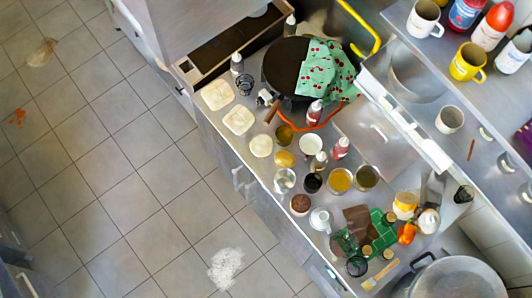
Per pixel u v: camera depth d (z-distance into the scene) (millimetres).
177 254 2822
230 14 975
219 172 2999
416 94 1559
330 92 2219
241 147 2149
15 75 3219
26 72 3228
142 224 2879
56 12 3404
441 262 1877
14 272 2203
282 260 2821
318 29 2331
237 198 2945
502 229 2011
